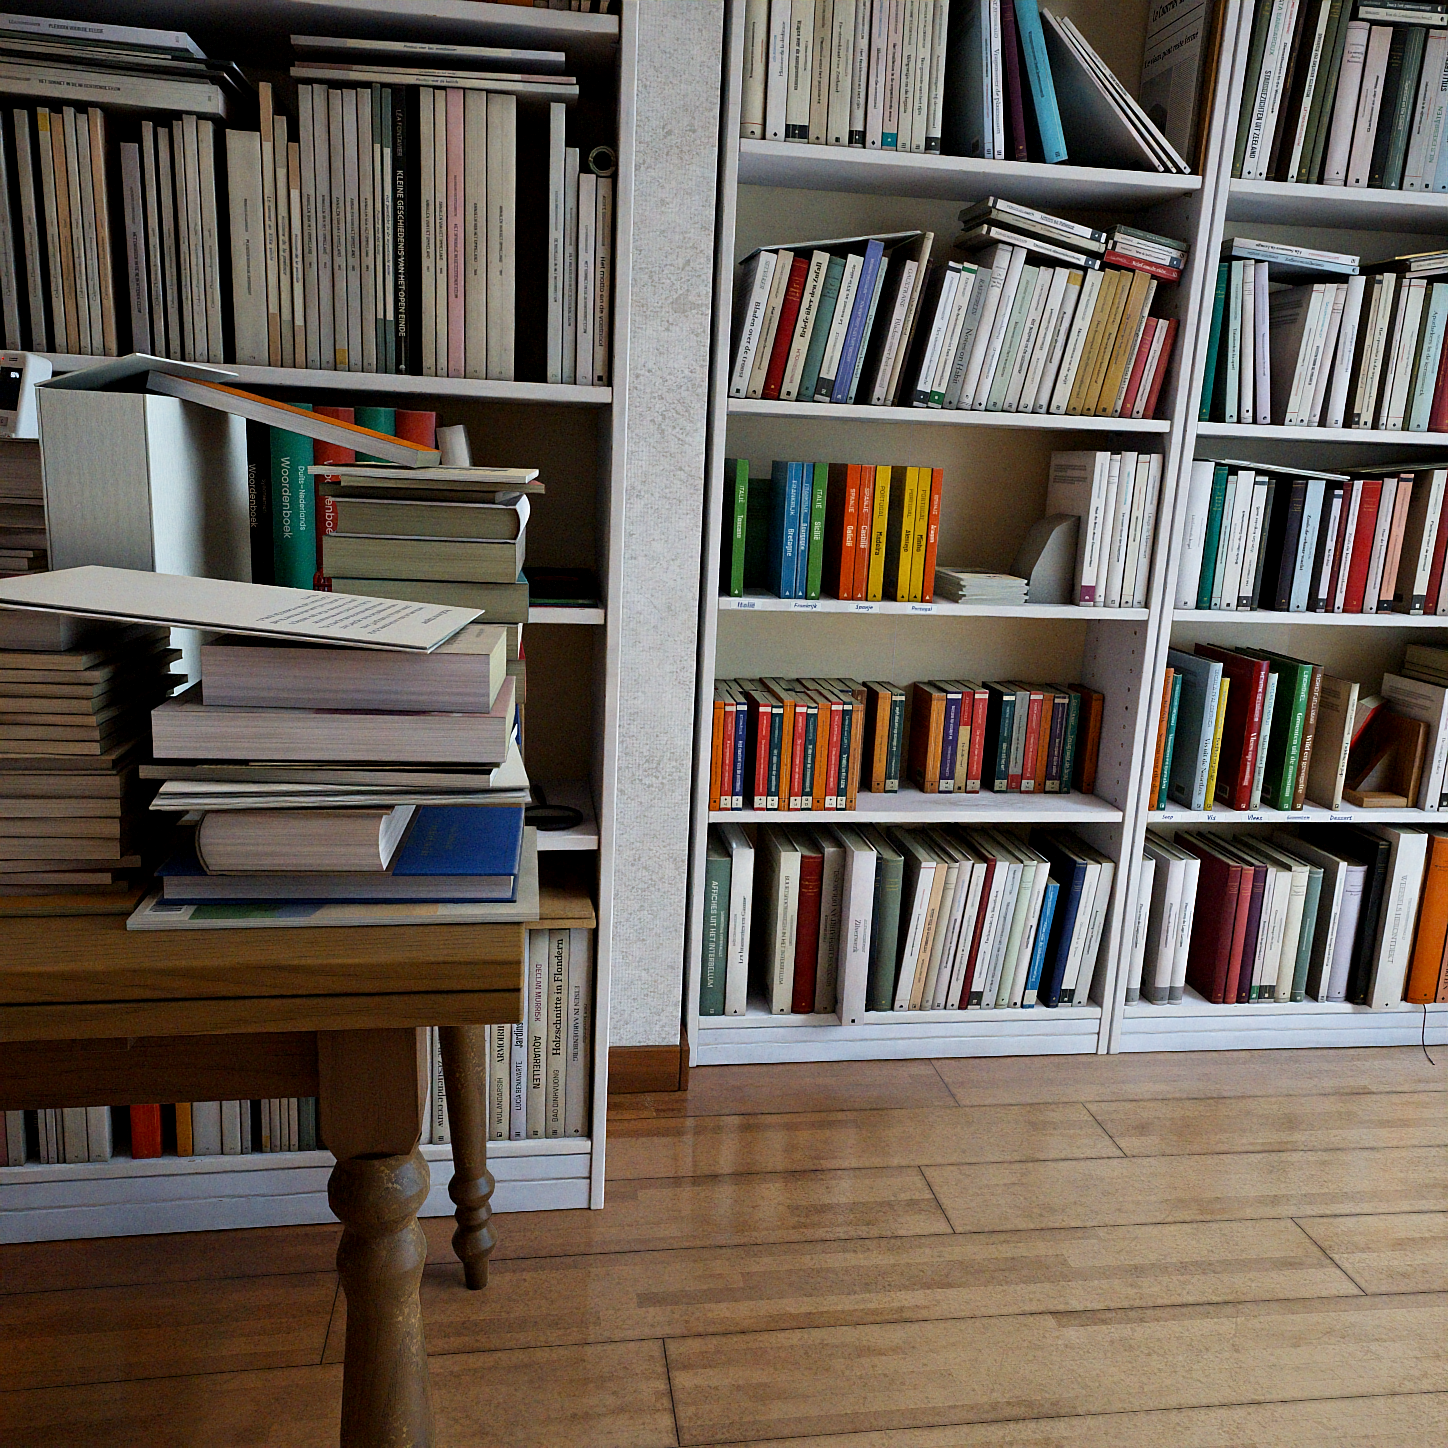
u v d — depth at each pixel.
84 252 1.304
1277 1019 2.160
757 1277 1.509
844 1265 1.539
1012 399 1.869
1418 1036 2.212
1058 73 1.828
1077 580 1.955
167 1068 0.671
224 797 0.634
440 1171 1.581
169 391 0.850
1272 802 2.097
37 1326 1.383
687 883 2.009
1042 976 2.117
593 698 1.699
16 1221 1.509
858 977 1.973
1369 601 2.022
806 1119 1.867
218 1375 1.321
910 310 1.813
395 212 1.339
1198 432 1.909
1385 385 1.948
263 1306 1.425
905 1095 1.952
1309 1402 1.359
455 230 1.351
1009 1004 2.082
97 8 1.341
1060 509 2.020
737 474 1.820
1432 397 1.961
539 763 1.761
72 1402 1.280
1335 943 2.155
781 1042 2.029
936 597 1.987
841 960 1.994
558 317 1.385
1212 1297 1.518
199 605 0.684
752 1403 1.313
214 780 0.648
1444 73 1.851
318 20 1.332
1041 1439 1.286
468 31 1.342
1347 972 2.168
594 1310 1.440
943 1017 2.057
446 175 1.355
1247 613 1.984
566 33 1.335
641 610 1.771
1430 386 1.956
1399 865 2.102
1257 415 1.925
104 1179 1.517
